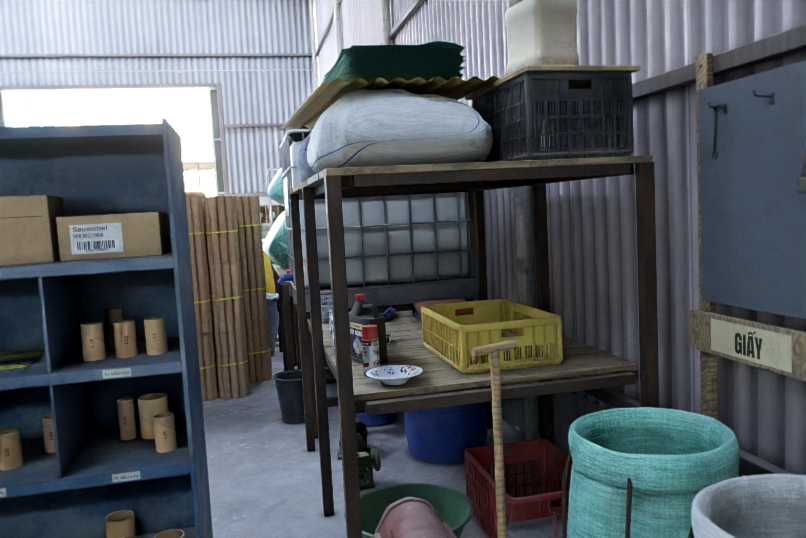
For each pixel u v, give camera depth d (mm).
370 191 3298
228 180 13648
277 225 6735
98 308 2174
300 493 3657
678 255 2691
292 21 13680
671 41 2625
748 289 2174
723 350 2308
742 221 2179
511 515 2733
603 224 3256
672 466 1893
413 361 2907
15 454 1896
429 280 4687
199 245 5536
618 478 1957
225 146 13593
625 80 2524
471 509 2902
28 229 1822
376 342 2675
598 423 2320
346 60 2610
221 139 13539
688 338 2690
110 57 12992
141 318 2205
